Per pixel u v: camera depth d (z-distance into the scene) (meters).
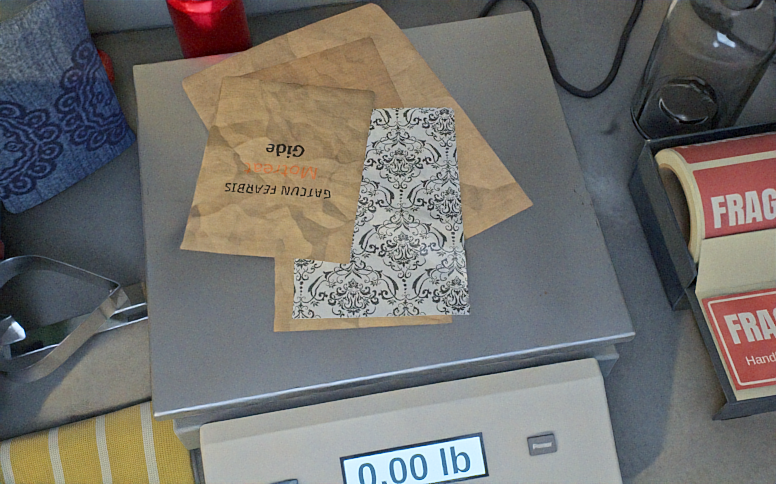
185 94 0.797
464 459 0.675
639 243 0.813
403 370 0.676
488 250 0.723
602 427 0.684
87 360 0.765
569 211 0.739
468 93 0.795
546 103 0.790
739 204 0.711
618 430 0.734
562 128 0.777
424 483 0.672
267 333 0.691
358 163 0.755
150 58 0.914
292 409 0.675
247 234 0.729
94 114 0.788
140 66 0.811
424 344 0.686
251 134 0.772
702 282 0.733
